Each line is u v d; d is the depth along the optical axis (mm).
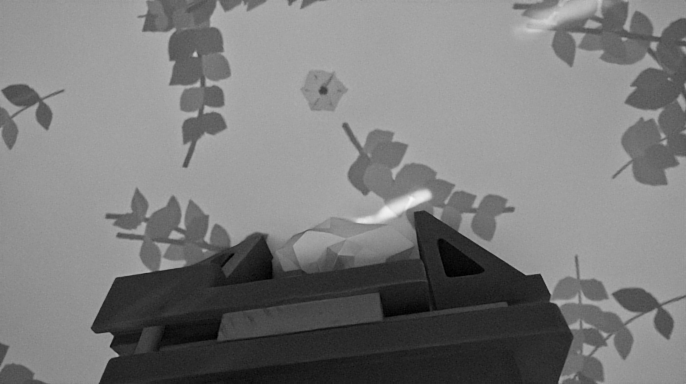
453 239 140
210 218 176
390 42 172
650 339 165
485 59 170
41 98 181
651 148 166
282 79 175
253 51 176
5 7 182
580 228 167
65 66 180
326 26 174
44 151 180
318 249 148
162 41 178
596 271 166
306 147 174
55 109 180
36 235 180
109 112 179
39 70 181
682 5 166
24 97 181
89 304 178
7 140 181
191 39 177
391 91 172
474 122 170
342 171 173
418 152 171
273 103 175
